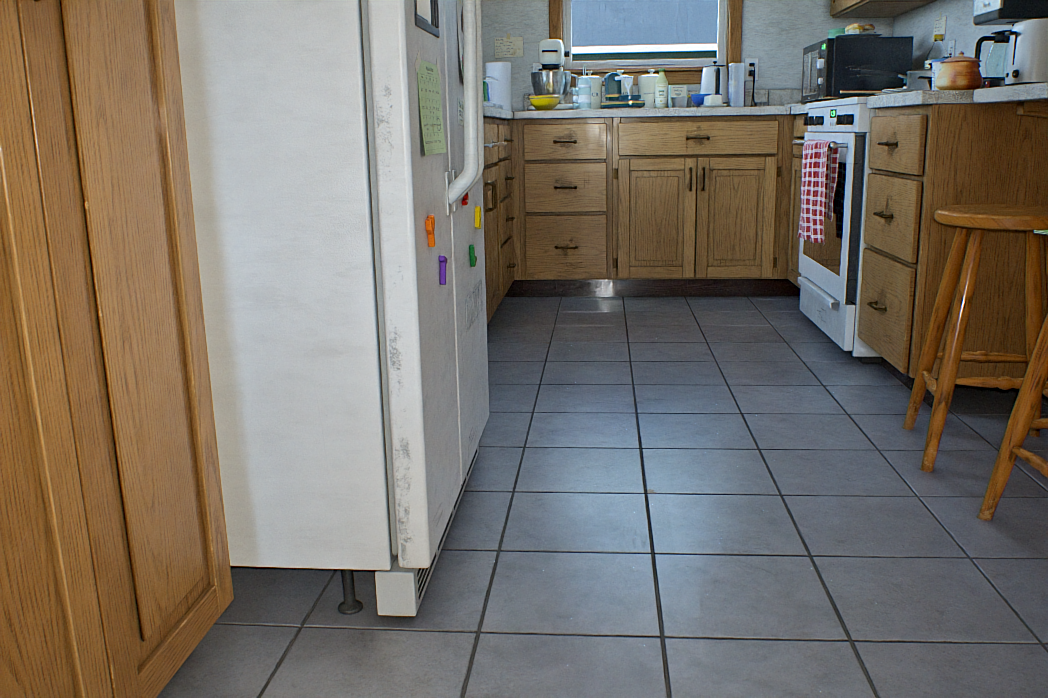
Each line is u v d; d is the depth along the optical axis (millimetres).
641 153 4300
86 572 1011
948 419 2572
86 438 1013
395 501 1504
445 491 1677
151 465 1167
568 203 4383
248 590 1680
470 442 1993
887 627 1510
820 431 2496
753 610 1576
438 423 1605
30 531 914
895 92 2835
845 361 3231
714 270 4400
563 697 1344
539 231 4427
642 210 4364
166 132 1206
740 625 1530
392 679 1397
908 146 2593
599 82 4606
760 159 4260
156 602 1178
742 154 4281
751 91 4761
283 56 1348
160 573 1190
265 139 1379
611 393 2898
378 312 1440
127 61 1102
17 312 901
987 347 2595
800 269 3829
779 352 3380
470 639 1505
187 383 1287
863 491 2079
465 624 1552
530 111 4288
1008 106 2438
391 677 1402
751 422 2585
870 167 2969
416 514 1503
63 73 981
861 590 1634
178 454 1243
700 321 3947
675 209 4350
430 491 1530
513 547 1838
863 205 3053
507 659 1445
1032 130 2447
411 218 1391
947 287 2323
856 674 1382
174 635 1224
